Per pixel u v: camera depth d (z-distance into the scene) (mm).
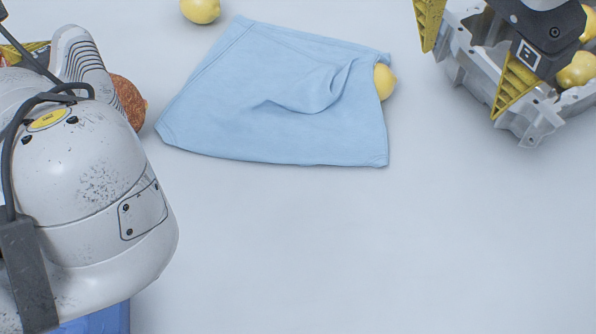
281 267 878
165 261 364
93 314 740
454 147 1029
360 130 1035
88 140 320
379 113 1028
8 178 319
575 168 1016
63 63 480
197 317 827
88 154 318
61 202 319
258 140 1003
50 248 339
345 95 1055
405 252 904
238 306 839
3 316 318
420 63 1147
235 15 1200
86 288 342
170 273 863
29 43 604
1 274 332
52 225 327
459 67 1049
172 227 368
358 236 916
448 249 911
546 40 444
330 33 1183
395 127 1049
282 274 872
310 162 981
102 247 336
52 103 396
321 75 1085
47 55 531
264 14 1206
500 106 553
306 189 962
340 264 886
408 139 1034
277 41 1158
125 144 334
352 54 1148
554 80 1128
